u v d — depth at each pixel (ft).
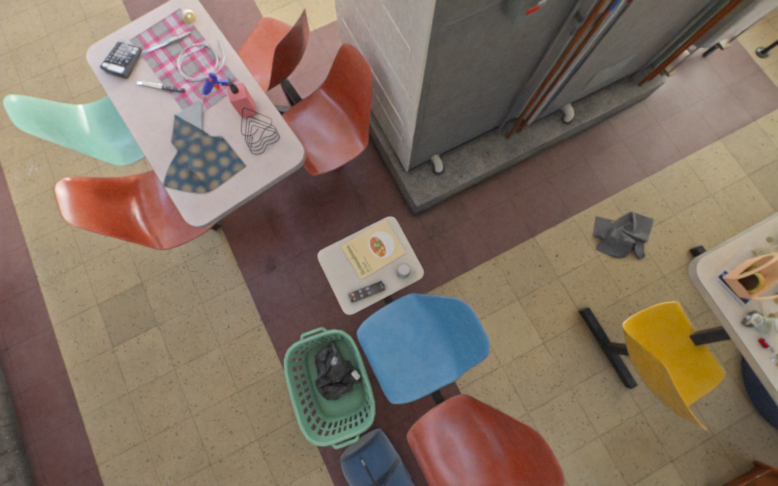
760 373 4.322
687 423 6.400
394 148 6.713
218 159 4.894
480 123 6.205
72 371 6.712
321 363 6.493
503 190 7.307
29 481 6.277
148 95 5.111
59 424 6.531
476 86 4.838
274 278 7.010
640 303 6.826
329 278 5.498
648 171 7.348
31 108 5.156
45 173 7.509
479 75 4.594
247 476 6.321
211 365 6.701
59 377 6.693
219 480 6.314
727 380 6.534
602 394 6.514
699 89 7.701
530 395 6.526
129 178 5.670
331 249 5.587
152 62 5.210
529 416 6.457
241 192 4.804
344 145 5.975
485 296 6.889
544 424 6.427
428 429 5.037
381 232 5.616
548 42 4.692
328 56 7.977
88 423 6.528
